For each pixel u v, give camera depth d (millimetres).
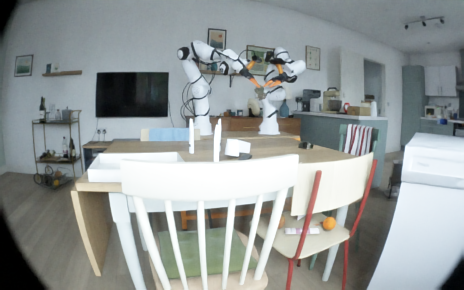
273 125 1940
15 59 1934
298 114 3466
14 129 2034
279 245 817
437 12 2220
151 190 423
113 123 2679
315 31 3681
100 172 587
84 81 2472
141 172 422
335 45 3870
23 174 2070
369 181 782
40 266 753
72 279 794
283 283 1079
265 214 2033
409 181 631
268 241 571
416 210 606
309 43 3650
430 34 3148
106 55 2554
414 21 2744
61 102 2360
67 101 2396
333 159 1012
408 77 4625
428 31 3047
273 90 1912
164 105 2815
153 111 2770
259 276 602
